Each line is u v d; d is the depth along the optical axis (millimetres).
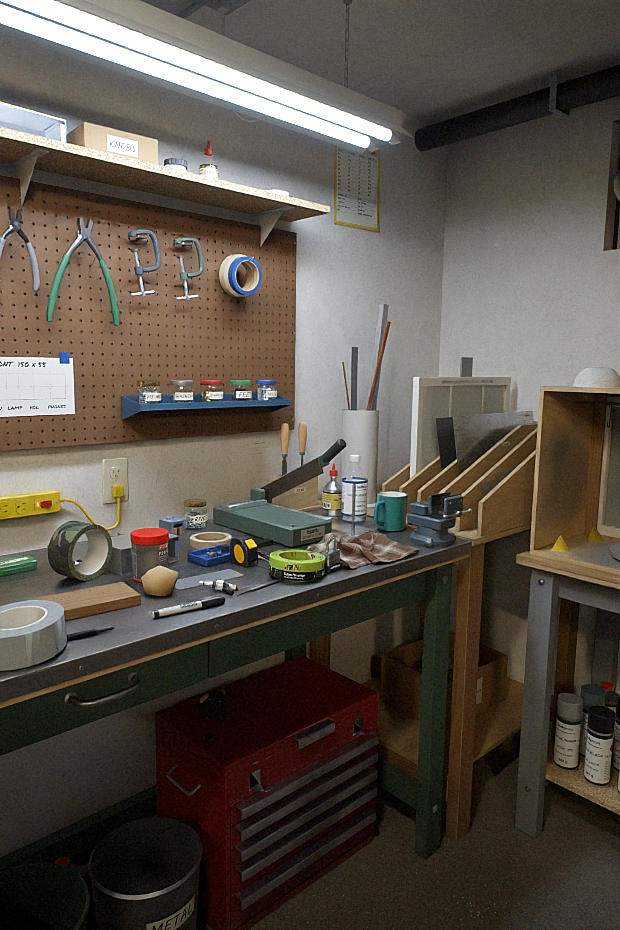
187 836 1489
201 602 1178
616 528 1911
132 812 1701
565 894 1639
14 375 1454
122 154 1439
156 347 1683
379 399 2322
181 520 1690
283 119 1517
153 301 1663
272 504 1837
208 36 1271
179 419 1753
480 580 1745
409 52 1808
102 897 1318
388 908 1590
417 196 2338
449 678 2194
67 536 1293
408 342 2395
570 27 1665
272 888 1527
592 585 1688
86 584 1304
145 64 1264
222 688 1733
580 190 2081
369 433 2029
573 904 1609
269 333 1926
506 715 2144
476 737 2014
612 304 2039
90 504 1635
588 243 2077
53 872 1319
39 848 1546
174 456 1783
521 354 2277
